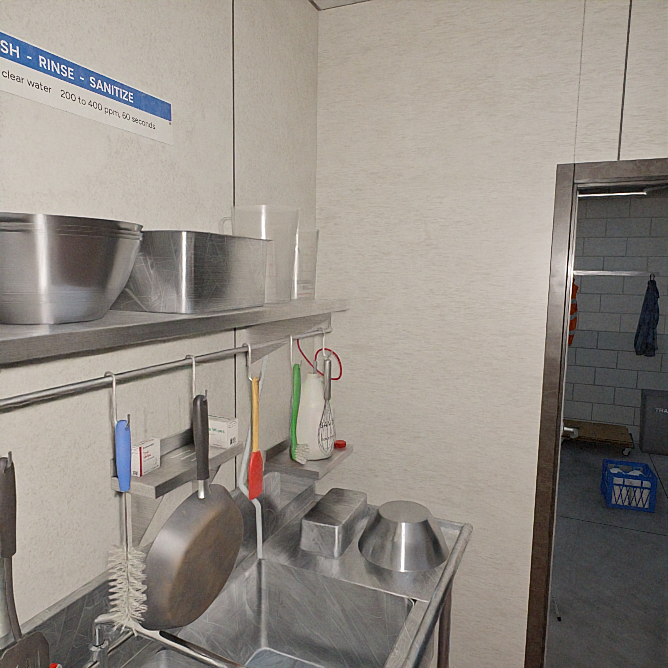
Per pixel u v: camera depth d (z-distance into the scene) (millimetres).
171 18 1278
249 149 1614
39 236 692
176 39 1298
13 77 933
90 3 1068
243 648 1624
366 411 2055
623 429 5664
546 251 1739
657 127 1581
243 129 1578
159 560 907
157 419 1322
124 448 804
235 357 1618
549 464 1796
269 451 1819
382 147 1921
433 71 1822
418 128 1863
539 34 1681
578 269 5823
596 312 5798
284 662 1651
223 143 1495
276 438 1881
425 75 1835
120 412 1210
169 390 1356
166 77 1275
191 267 968
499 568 1911
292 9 1793
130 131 1183
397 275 1949
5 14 915
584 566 3332
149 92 1228
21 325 752
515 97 1728
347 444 1997
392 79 1881
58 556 1083
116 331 771
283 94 1775
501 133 1756
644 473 4375
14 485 647
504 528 1888
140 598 845
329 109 1987
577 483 4653
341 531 1704
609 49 1610
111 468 1187
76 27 1043
